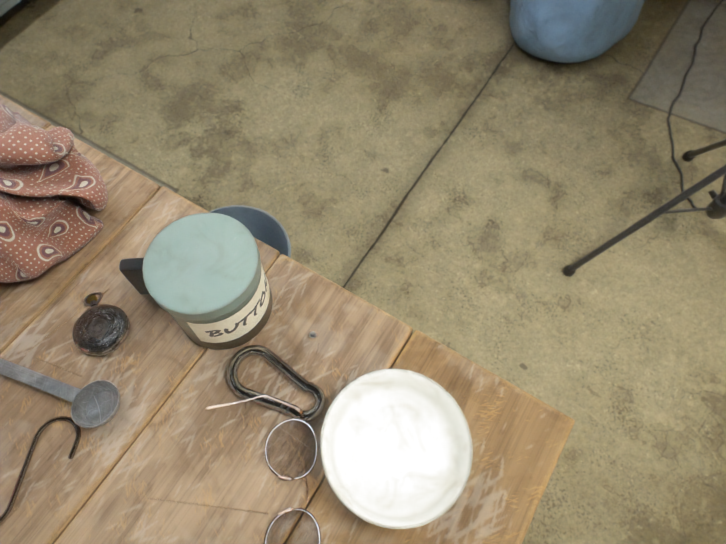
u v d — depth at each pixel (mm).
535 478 508
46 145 553
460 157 1741
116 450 531
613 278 1549
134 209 645
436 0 2035
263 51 1959
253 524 500
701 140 1733
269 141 1792
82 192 573
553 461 514
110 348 563
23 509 514
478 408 535
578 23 1707
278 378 554
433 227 1637
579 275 1556
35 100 1887
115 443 534
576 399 1412
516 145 1752
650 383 1425
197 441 531
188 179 1738
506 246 1602
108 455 529
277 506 505
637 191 1665
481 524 494
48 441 537
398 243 1618
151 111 1858
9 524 509
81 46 1987
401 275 1573
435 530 493
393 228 1640
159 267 499
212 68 1932
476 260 1586
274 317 582
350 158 1754
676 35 1914
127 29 2018
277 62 1936
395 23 1995
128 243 626
